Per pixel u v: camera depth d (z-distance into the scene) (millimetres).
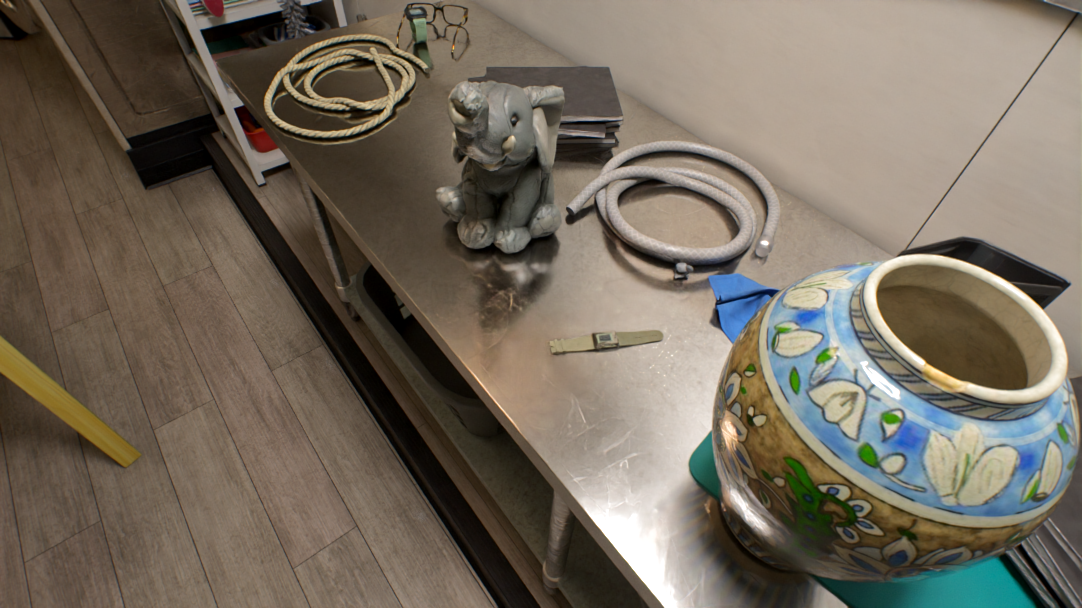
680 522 535
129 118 2173
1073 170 592
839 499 320
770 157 887
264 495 1523
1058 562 464
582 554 1148
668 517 538
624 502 546
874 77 709
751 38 818
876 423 303
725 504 482
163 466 1567
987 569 511
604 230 807
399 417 1525
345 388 1753
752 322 403
